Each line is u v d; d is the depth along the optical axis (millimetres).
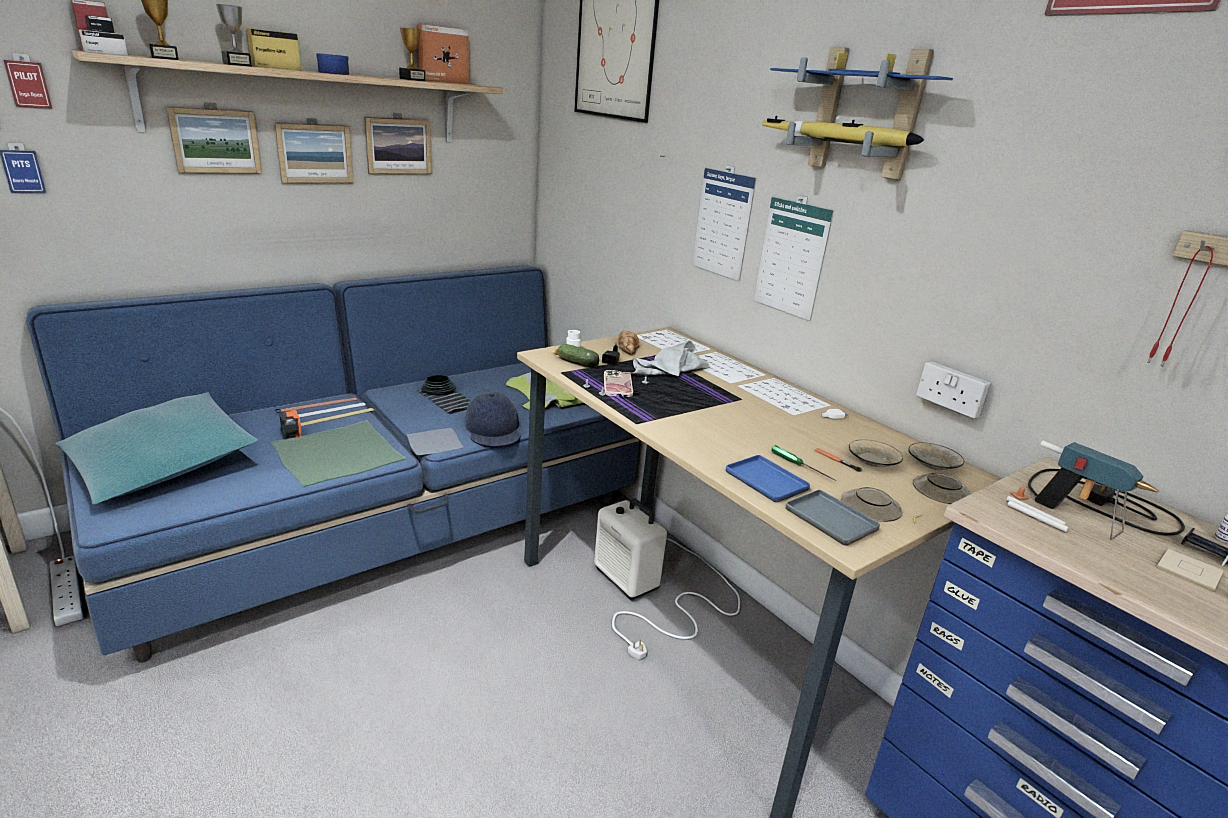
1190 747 1107
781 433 1750
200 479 1958
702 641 2154
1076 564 1180
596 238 2690
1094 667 1193
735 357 2222
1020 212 1493
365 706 1843
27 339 2147
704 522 2506
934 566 1814
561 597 2282
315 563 2052
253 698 1841
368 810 1593
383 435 2268
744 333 2177
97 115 2045
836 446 1709
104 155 2087
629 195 2487
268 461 2070
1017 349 1550
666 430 1713
